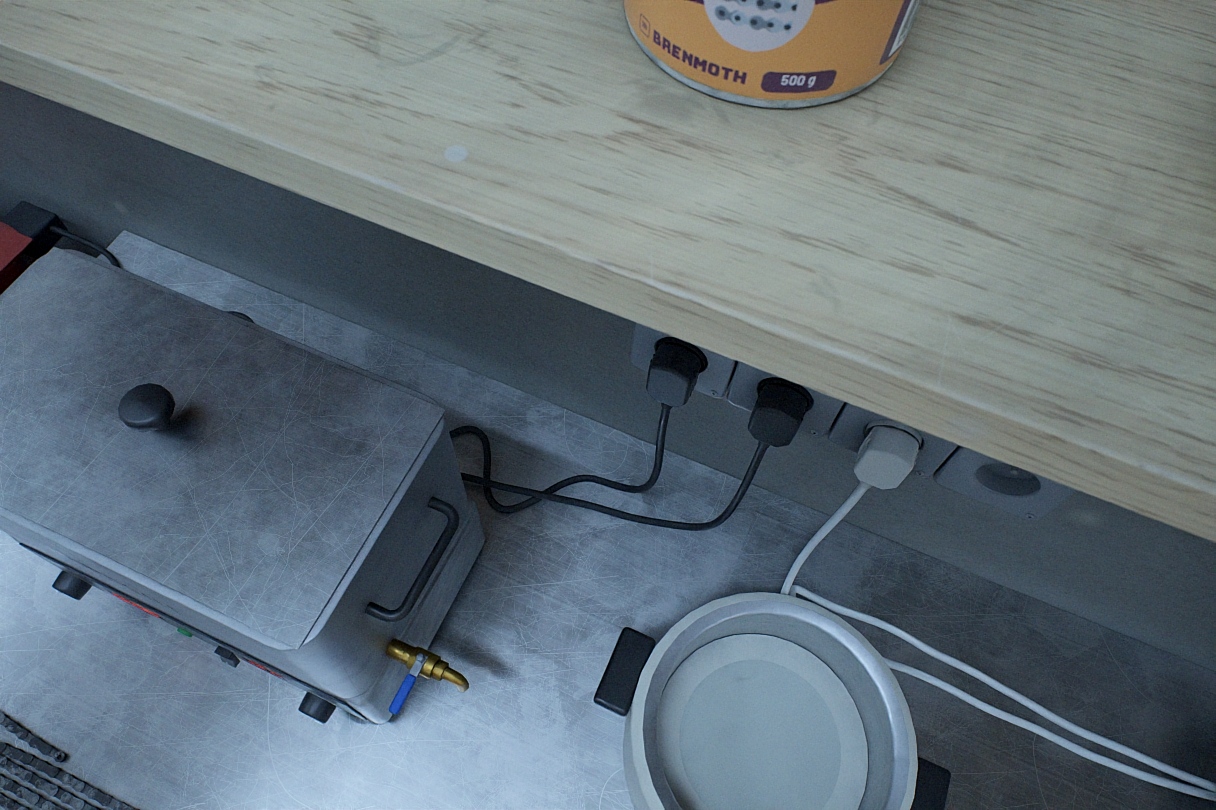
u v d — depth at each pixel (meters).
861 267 0.227
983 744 0.707
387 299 0.819
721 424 0.751
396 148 0.242
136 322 0.571
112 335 0.565
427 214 0.238
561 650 0.732
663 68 0.261
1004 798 0.687
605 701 0.594
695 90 0.259
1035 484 0.555
